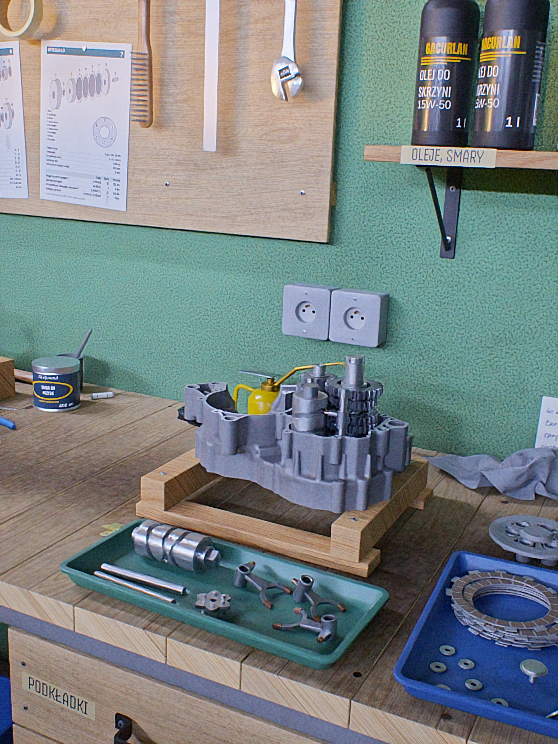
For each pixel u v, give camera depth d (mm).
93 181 1588
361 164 1380
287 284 1488
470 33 1175
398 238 1379
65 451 1351
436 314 1378
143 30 1426
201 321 1587
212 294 1563
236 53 1402
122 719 929
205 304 1575
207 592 933
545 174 1255
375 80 1339
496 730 734
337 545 991
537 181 1262
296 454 1028
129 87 1508
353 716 768
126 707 928
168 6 1440
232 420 1060
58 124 1596
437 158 1123
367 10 1321
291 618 889
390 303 1409
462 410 1393
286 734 834
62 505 1150
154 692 904
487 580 959
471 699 735
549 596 925
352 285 1433
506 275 1313
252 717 852
